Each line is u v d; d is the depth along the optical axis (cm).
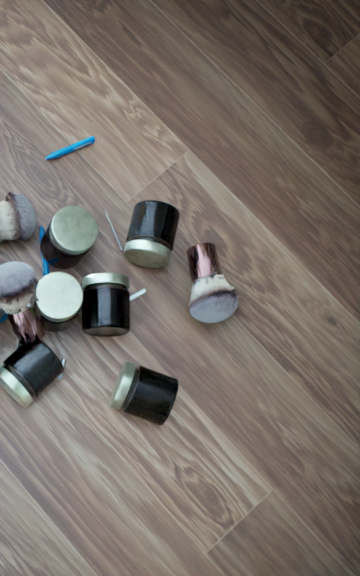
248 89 123.9
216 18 126.8
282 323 115.3
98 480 110.2
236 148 121.6
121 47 125.7
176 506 109.4
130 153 121.5
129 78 124.5
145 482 110.1
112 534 108.5
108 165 121.1
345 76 124.4
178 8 127.3
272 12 127.0
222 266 117.3
